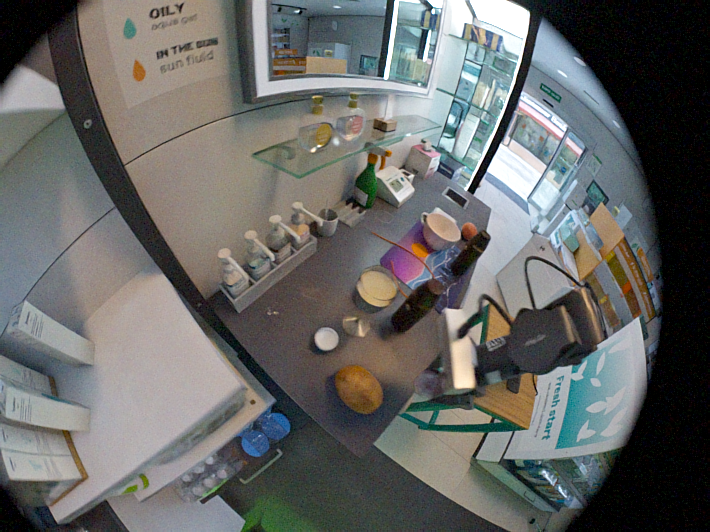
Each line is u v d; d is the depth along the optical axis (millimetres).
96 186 173
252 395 492
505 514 480
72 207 158
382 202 703
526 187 3318
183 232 337
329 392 394
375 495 842
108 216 211
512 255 1873
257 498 840
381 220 651
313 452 1014
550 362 92
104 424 175
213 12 101
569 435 275
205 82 185
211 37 134
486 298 180
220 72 186
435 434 1021
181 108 193
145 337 250
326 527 732
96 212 192
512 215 2372
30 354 157
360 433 349
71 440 141
